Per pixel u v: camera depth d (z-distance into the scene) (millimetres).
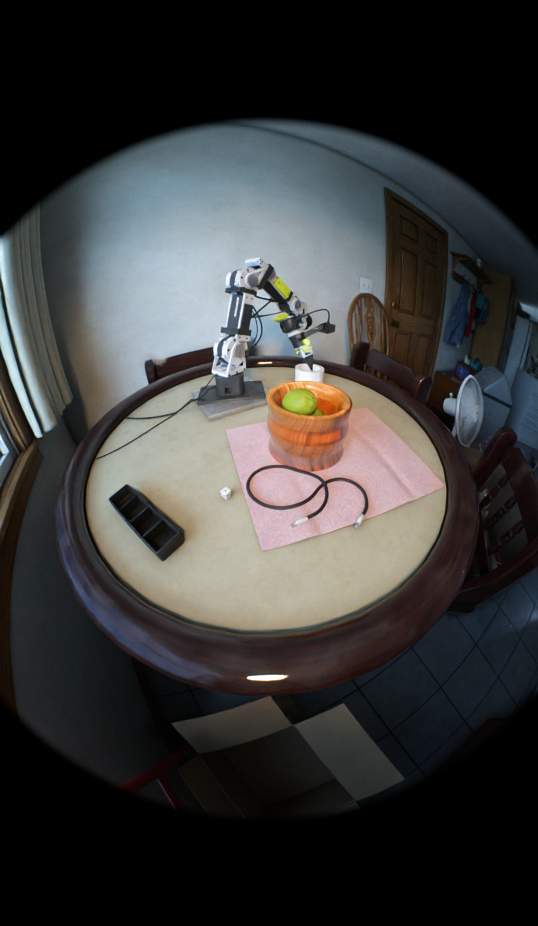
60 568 545
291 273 958
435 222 796
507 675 385
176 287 803
